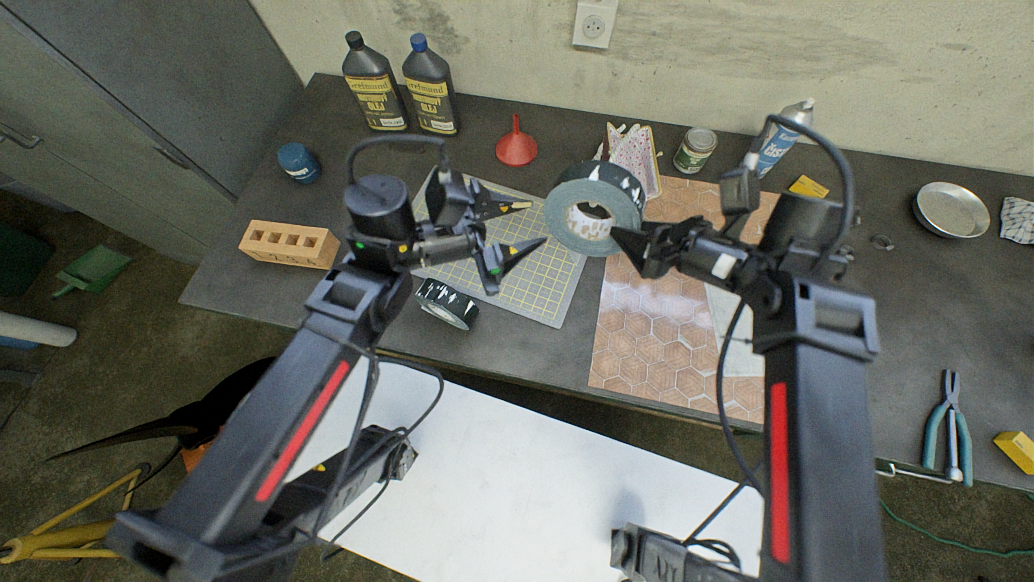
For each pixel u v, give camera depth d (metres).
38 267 1.828
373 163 0.937
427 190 0.377
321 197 0.901
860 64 0.760
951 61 0.720
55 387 1.623
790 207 0.329
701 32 0.771
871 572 0.217
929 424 0.670
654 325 0.760
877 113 0.845
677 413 0.698
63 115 0.758
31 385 1.624
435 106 0.873
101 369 1.649
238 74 0.923
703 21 0.752
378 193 0.353
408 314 0.782
